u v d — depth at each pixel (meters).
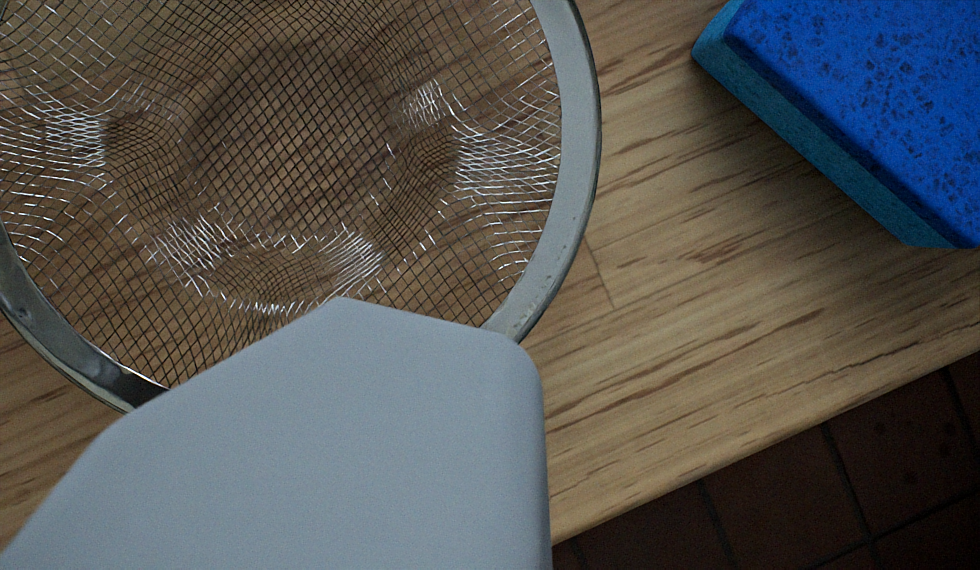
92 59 0.198
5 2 0.171
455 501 0.053
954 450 1.195
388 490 0.054
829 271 0.218
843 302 0.219
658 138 0.212
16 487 0.201
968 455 1.197
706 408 0.217
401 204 0.207
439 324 0.075
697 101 0.213
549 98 0.209
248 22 0.201
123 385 0.176
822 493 1.179
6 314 0.174
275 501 0.053
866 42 0.188
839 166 0.204
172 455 0.057
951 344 0.223
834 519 1.182
